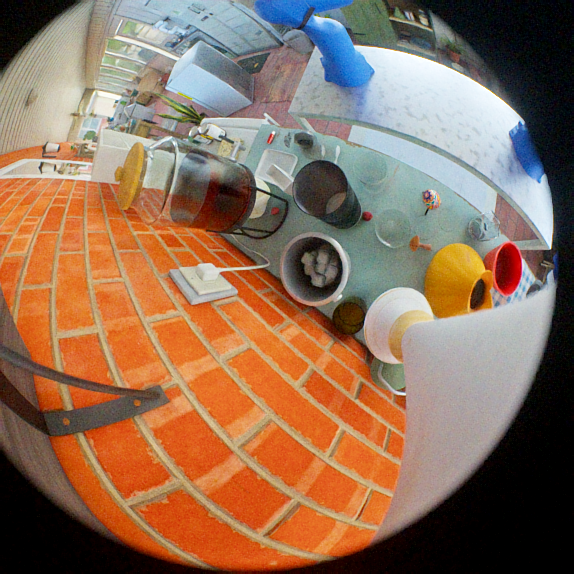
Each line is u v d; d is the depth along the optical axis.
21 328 0.109
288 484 0.101
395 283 0.364
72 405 0.095
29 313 0.133
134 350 0.199
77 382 0.072
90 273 0.271
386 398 0.257
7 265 0.145
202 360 0.235
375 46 0.651
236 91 1.421
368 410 0.226
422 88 0.217
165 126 3.016
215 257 0.547
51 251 0.246
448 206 0.259
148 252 0.417
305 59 1.157
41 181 0.476
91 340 0.174
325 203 0.461
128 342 0.204
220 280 0.401
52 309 0.169
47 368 0.054
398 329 0.126
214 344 0.270
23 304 0.133
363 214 0.393
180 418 0.149
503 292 0.116
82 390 0.116
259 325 0.354
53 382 0.098
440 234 0.282
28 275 0.171
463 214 0.231
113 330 0.206
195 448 0.124
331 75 0.370
